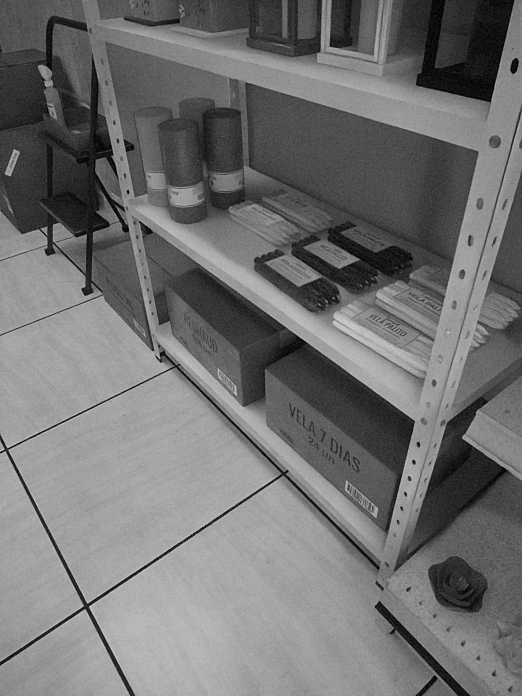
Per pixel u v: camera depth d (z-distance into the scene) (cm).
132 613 99.2
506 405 63.9
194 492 119.9
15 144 202.5
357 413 98.2
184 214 112.6
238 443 130.7
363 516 101.6
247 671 91.0
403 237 108.0
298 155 123.2
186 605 100.1
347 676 90.0
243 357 115.1
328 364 109.0
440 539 85.5
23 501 119.1
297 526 112.5
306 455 110.6
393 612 78.7
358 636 95.0
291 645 94.1
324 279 95.5
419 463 74.9
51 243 205.2
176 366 153.9
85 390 146.9
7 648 94.8
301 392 102.9
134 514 115.8
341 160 112.8
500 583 79.6
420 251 102.4
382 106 54.5
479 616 75.9
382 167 104.6
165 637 95.7
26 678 90.9
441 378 64.2
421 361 73.0
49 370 153.8
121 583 103.9
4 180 206.6
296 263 93.9
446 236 99.3
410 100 52.3
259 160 136.2
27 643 95.5
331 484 107.5
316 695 87.9
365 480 96.0
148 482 122.3
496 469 109.2
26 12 214.7
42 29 208.5
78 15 185.1
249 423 121.0
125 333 166.6
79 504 118.1
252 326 119.8
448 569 77.2
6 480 123.7
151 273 158.9
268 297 91.5
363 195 112.0
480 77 51.1
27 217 219.5
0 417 139.6
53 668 92.1
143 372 152.1
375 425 95.8
